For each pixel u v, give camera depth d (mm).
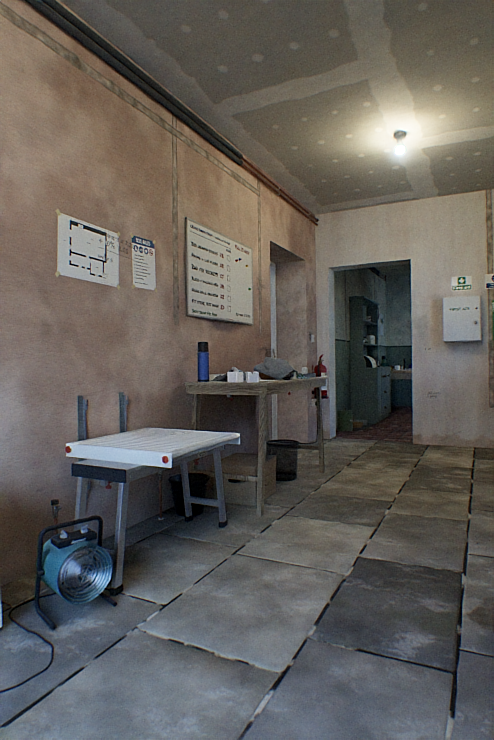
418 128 3526
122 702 1243
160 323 2918
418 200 5123
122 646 1504
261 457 2834
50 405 2164
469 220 4897
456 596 1794
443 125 3476
